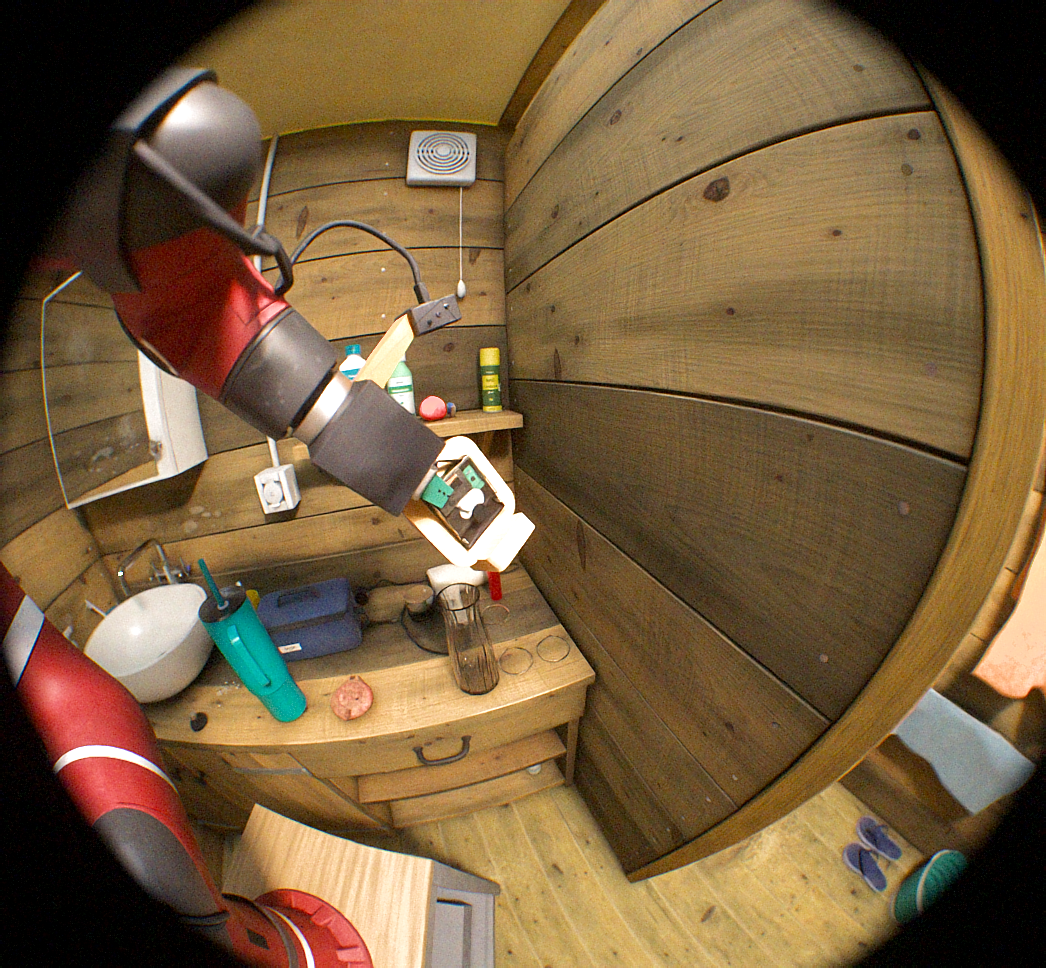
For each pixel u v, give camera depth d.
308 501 0.653
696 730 0.300
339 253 0.506
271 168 0.332
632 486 0.376
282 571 0.647
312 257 0.482
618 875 0.518
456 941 0.237
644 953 0.246
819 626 0.170
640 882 0.484
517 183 0.504
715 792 0.260
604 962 0.235
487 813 0.745
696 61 0.104
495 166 0.551
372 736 0.390
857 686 0.133
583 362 0.429
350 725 0.399
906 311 0.088
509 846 0.633
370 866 0.204
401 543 0.764
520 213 0.521
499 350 0.730
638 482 0.364
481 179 0.557
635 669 0.421
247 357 0.127
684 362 0.265
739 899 0.336
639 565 0.390
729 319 0.208
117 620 0.304
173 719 0.258
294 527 0.654
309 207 0.429
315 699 0.431
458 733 0.490
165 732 0.223
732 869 0.446
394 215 0.520
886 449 0.120
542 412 0.595
